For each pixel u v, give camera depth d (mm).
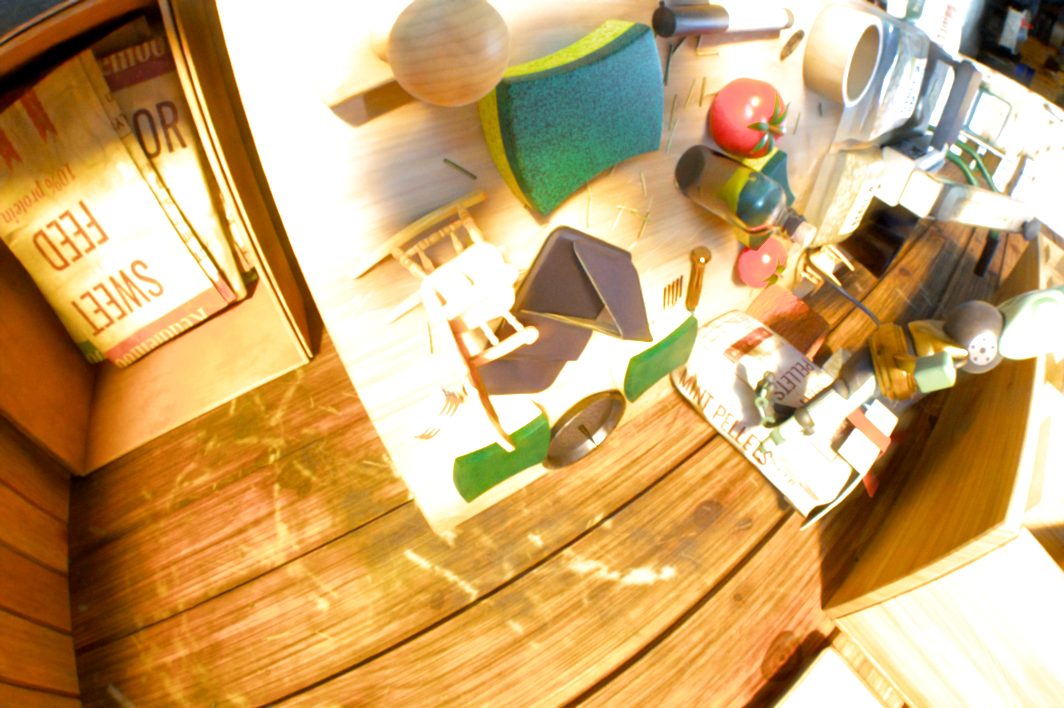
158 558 385
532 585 405
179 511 431
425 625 378
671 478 486
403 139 163
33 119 264
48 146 296
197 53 293
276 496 460
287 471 484
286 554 413
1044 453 253
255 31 103
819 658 308
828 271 540
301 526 437
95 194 376
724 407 431
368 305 207
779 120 230
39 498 347
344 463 496
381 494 471
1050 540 248
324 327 656
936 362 199
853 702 269
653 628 371
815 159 394
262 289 691
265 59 112
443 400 275
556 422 414
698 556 420
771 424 352
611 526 448
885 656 288
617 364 390
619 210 270
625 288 266
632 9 174
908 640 260
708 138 272
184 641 325
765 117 225
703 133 266
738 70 242
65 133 304
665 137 248
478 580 408
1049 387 241
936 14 909
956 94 420
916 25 933
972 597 198
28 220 325
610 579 408
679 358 417
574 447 473
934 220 1024
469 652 357
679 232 327
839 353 555
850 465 342
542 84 152
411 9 82
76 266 409
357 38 113
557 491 478
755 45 234
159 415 502
